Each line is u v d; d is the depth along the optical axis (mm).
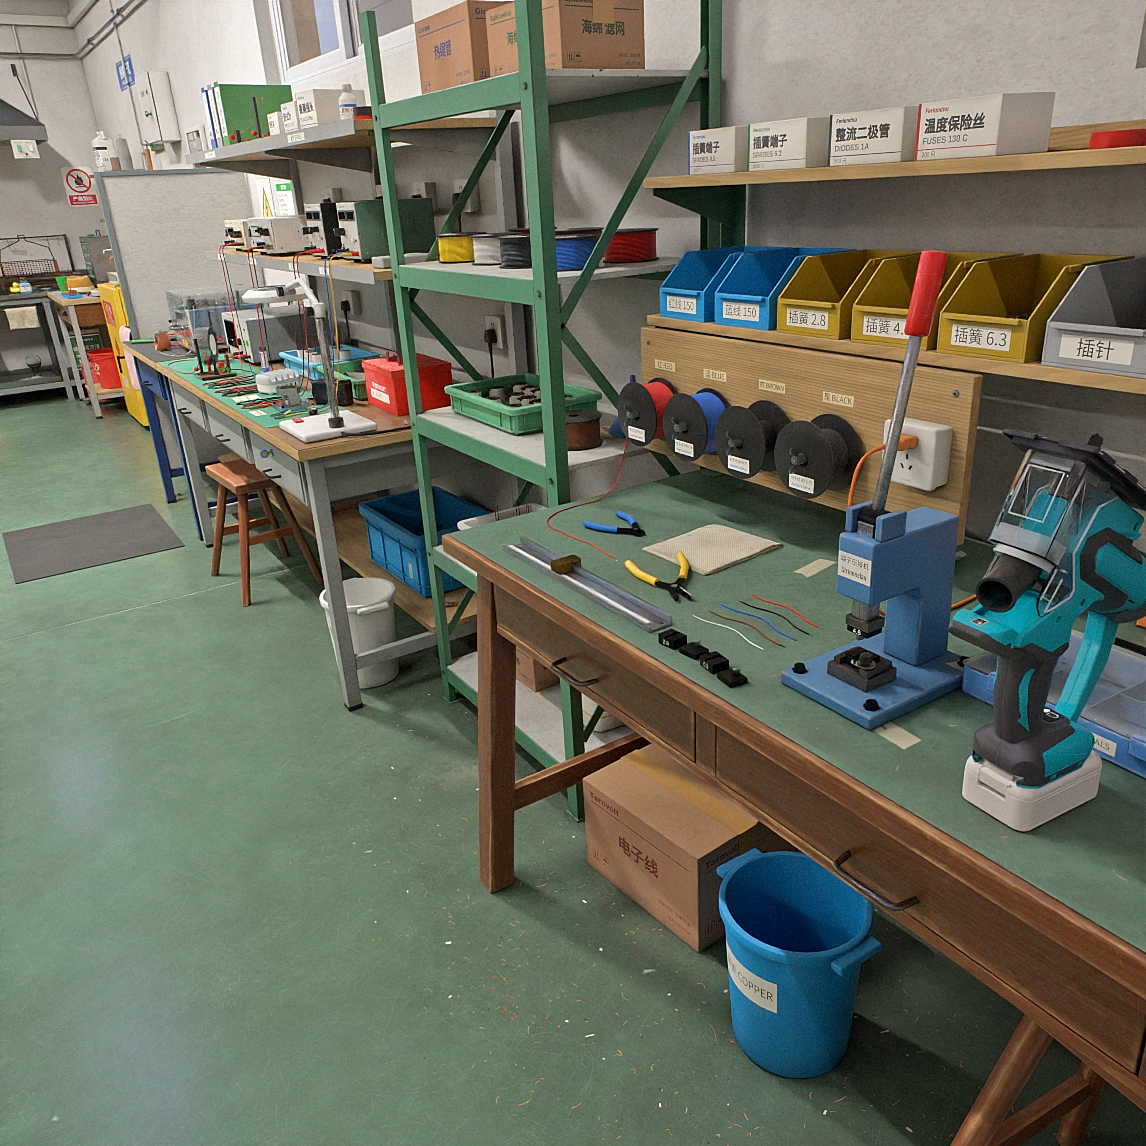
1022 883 824
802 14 1632
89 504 4713
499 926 1881
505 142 2436
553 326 1755
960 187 1465
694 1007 1674
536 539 1674
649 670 1236
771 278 1682
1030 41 1327
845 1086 1519
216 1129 1512
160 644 3172
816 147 1456
